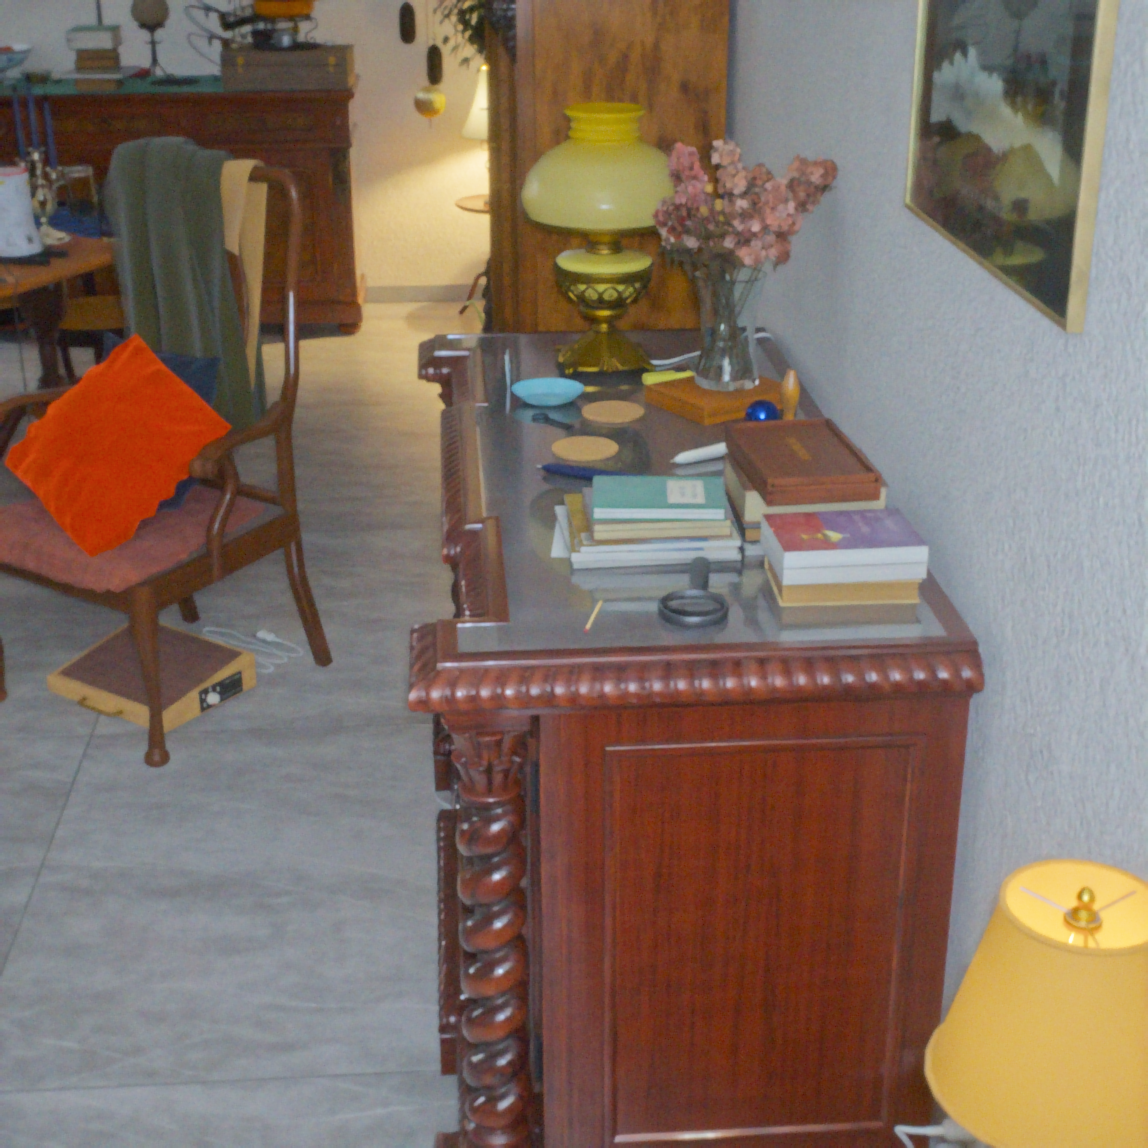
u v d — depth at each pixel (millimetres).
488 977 2174
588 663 1996
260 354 4058
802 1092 2268
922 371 2344
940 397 2262
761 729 2060
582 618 2092
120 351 3845
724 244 2781
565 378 3023
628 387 2972
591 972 2172
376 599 4551
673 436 2728
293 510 3975
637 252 3018
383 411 6045
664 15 3674
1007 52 1911
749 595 2155
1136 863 1653
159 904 3250
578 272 2953
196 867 3366
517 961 2182
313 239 6850
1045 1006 1187
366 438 5773
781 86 3246
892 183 2469
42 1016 2941
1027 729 1958
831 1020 2228
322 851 3418
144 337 4008
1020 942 1200
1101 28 1633
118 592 3615
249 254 3943
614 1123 2259
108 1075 2800
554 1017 2193
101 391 3744
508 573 2221
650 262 2993
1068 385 1794
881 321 2556
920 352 2351
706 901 2145
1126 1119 1189
